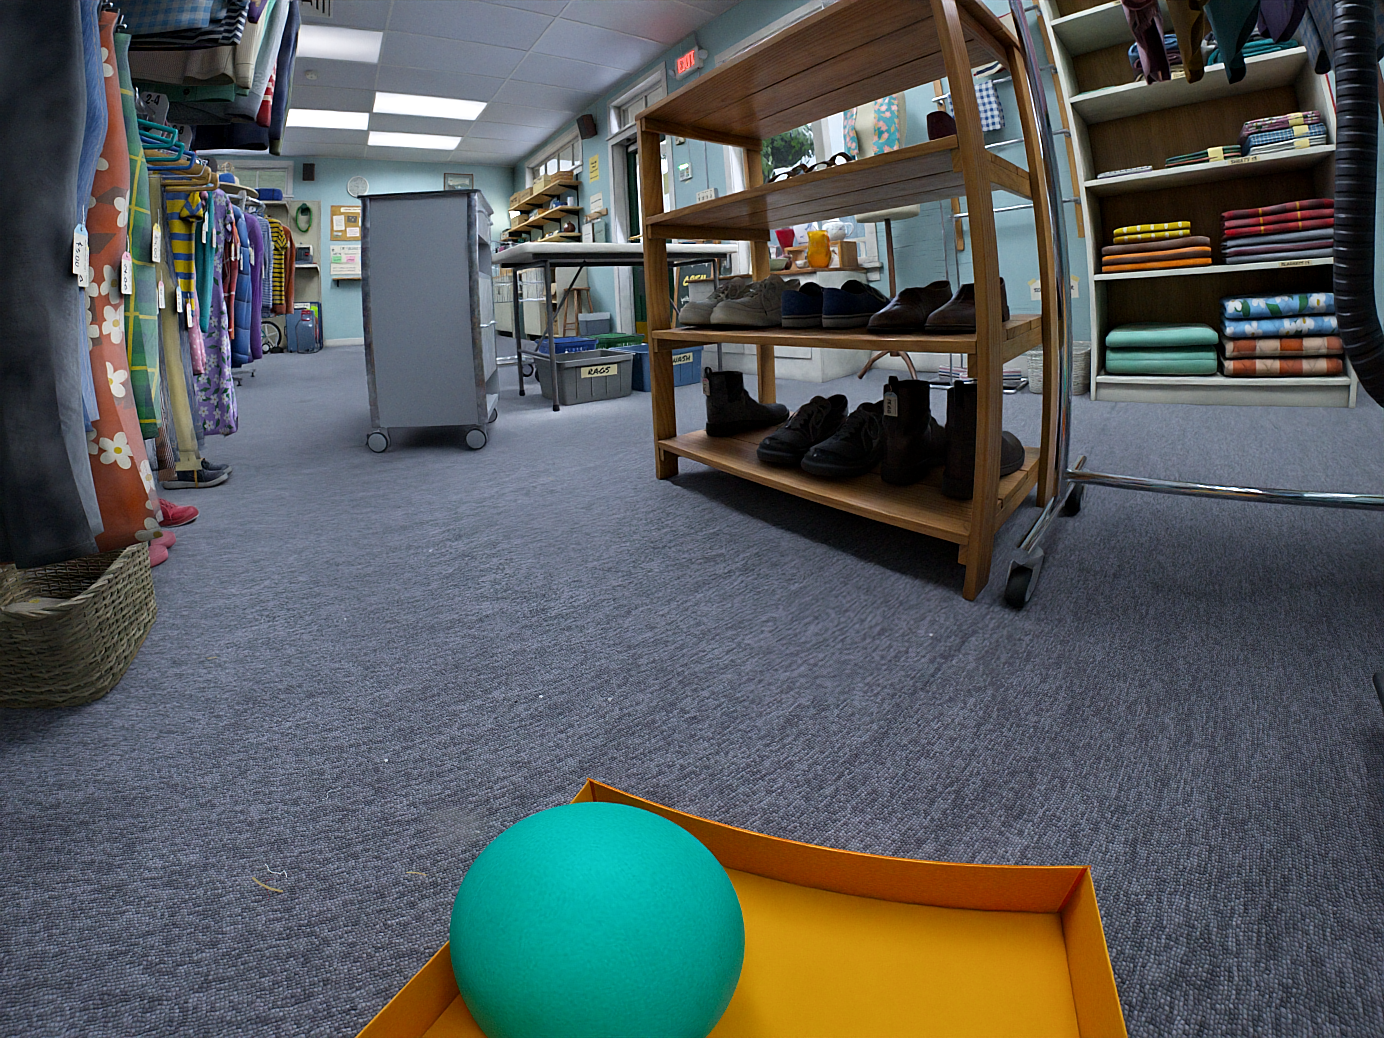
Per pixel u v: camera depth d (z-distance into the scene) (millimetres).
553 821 197
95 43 296
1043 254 814
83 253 284
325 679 457
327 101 4391
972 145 599
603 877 154
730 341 1022
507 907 135
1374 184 121
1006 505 686
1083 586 521
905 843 240
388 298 1521
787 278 2566
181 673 386
